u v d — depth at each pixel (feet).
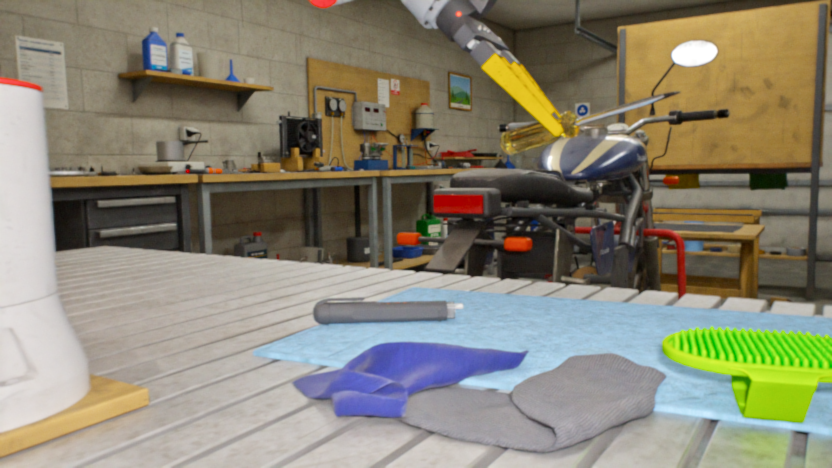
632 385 1.508
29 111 1.403
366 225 16.737
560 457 1.244
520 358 1.717
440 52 19.591
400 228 18.090
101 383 1.595
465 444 1.309
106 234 8.677
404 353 1.654
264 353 1.940
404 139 17.764
